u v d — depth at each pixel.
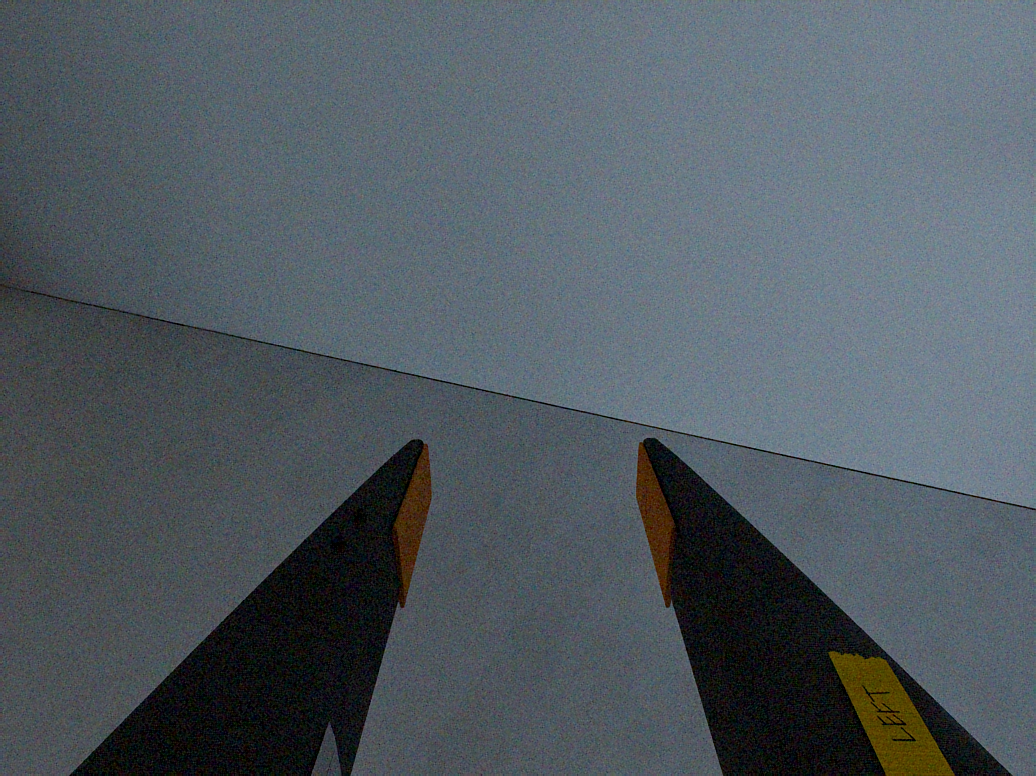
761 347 0.573
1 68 0.634
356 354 0.744
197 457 0.646
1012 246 0.454
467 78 0.500
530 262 0.591
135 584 0.541
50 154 0.690
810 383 0.580
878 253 0.488
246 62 0.548
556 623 0.515
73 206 0.732
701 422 0.649
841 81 0.423
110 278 0.795
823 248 0.499
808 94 0.434
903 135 0.432
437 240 0.607
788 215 0.491
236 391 0.718
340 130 0.563
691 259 0.539
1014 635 0.501
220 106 0.585
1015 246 0.453
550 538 0.574
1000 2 0.370
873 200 0.464
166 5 0.536
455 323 0.666
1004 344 0.501
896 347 0.532
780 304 0.540
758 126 0.457
